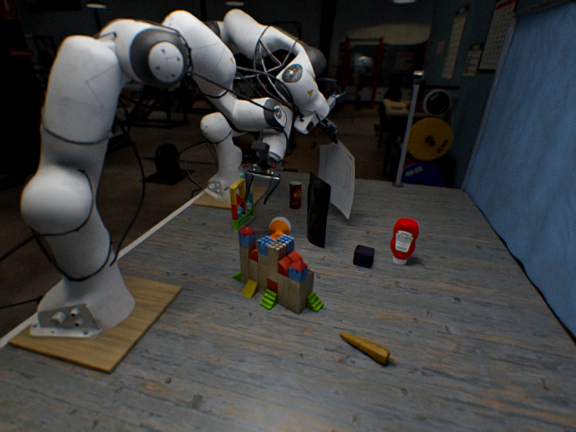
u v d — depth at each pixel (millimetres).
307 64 956
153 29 548
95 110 559
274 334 743
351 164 1081
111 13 13528
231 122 952
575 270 776
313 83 915
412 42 11518
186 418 565
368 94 12630
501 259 1053
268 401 596
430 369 666
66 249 627
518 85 1217
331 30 12000
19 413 567
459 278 954
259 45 997
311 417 571
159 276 934
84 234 619
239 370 655
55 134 547
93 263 670
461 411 586
